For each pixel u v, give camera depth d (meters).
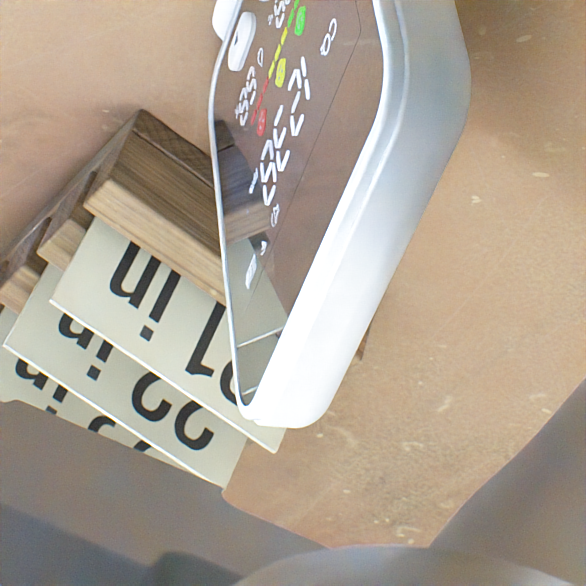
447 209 0.401
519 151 0.386
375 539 0.481
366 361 0.438
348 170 0.280
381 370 0.439
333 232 0.283
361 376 0.442
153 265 0.398
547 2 0.360
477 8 0.365
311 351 0.302
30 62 0.402
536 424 0.438
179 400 0.412
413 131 0.267
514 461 0.132
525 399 0.434
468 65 0.272
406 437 0.452
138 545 0.130
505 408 0.437
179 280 0.401
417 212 0.281
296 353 0.302
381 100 0.267
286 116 0.319
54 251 0.400
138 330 0.390
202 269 0.393
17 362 0.417
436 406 0.442
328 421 0.455
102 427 0.422
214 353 0.398
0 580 0.129
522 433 0.441
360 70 0.280
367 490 0.469
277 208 0.317
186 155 0.402
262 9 0.346
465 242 0.406
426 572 0.100
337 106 0.290
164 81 0.396
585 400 0.135
